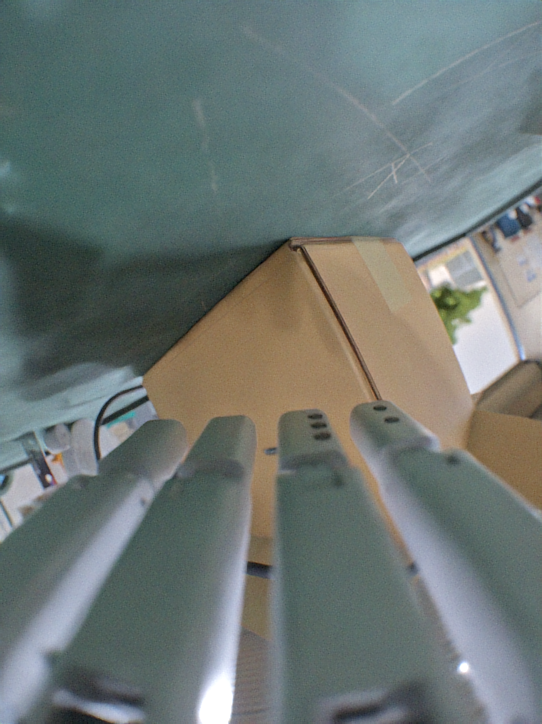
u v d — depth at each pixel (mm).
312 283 122
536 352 5549
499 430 188
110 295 89
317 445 58
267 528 207
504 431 185
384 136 71
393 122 65
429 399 155
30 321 72
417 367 157
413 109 60
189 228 78
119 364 181
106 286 82
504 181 188
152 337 165
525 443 165
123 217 58
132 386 297
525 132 93
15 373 96
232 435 68
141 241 71
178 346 204
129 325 126
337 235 152
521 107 67
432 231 288
